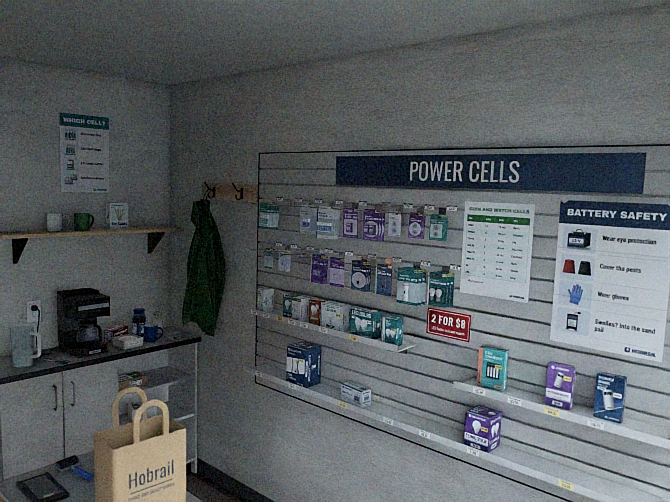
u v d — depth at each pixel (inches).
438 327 92.33
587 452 77.76
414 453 98.08
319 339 110.50
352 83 102.05
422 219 91.99
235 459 132.09
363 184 100.29
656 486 72.55
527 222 81.36
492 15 76.42
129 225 135.77
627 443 74.24
